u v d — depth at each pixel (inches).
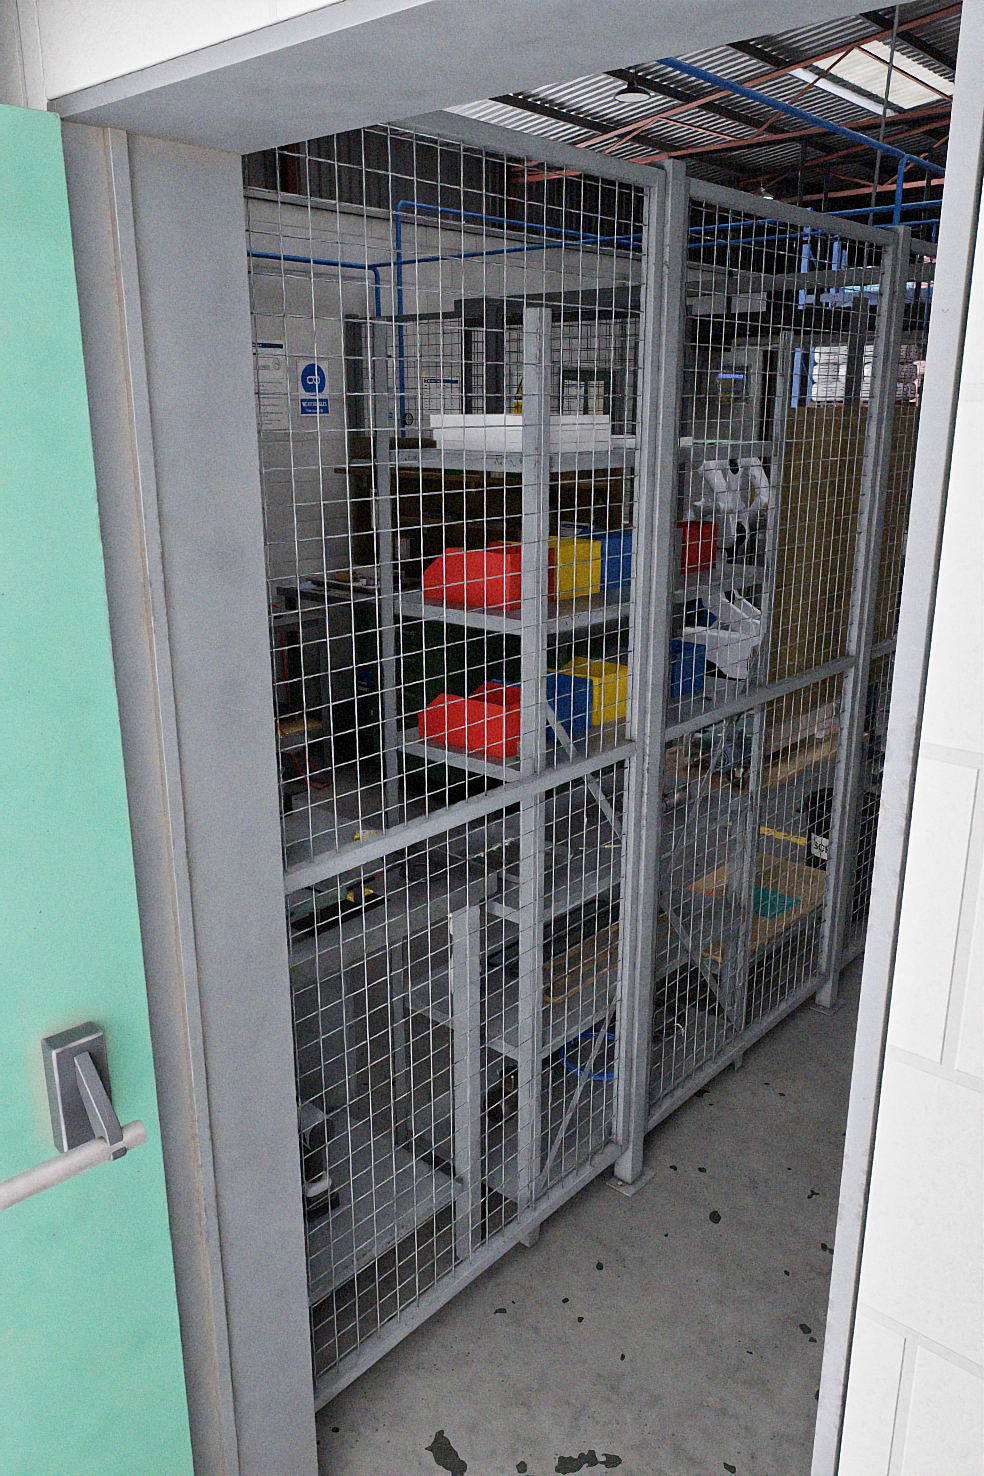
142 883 52.47
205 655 52.75
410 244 233.99
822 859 155.84
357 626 238.36
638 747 91.86
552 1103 109.06
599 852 100.81
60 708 46.04
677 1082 109.98
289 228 210.93
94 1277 52.87
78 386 43.88
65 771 46.74
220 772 54.68
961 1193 27.34
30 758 45.59
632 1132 102.82
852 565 125.45
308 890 83.64
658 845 97.30
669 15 31.37
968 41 21.95
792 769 116.54
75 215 44.27
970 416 23.40
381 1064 123.71
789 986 140.21
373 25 32.22
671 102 648.21
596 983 103.26
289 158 591.12
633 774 92.40
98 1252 52.74
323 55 35.02
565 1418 80.68
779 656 116.03
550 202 764.64
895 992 27.38
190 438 50.00
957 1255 27.78
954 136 22.47
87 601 45.90
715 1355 86.01
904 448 122.60
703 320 296.67
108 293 45.89
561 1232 98.73
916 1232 28.41
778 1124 113.47
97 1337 53.69
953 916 25.97
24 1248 49.98
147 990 53.82
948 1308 28.26
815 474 114.50
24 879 46.46
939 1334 28.60
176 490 49.96
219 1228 60.28
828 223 99.46
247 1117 60.31
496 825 104.65
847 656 121.76
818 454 114.17
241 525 52.92
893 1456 30.36
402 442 217.70
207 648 52.76
